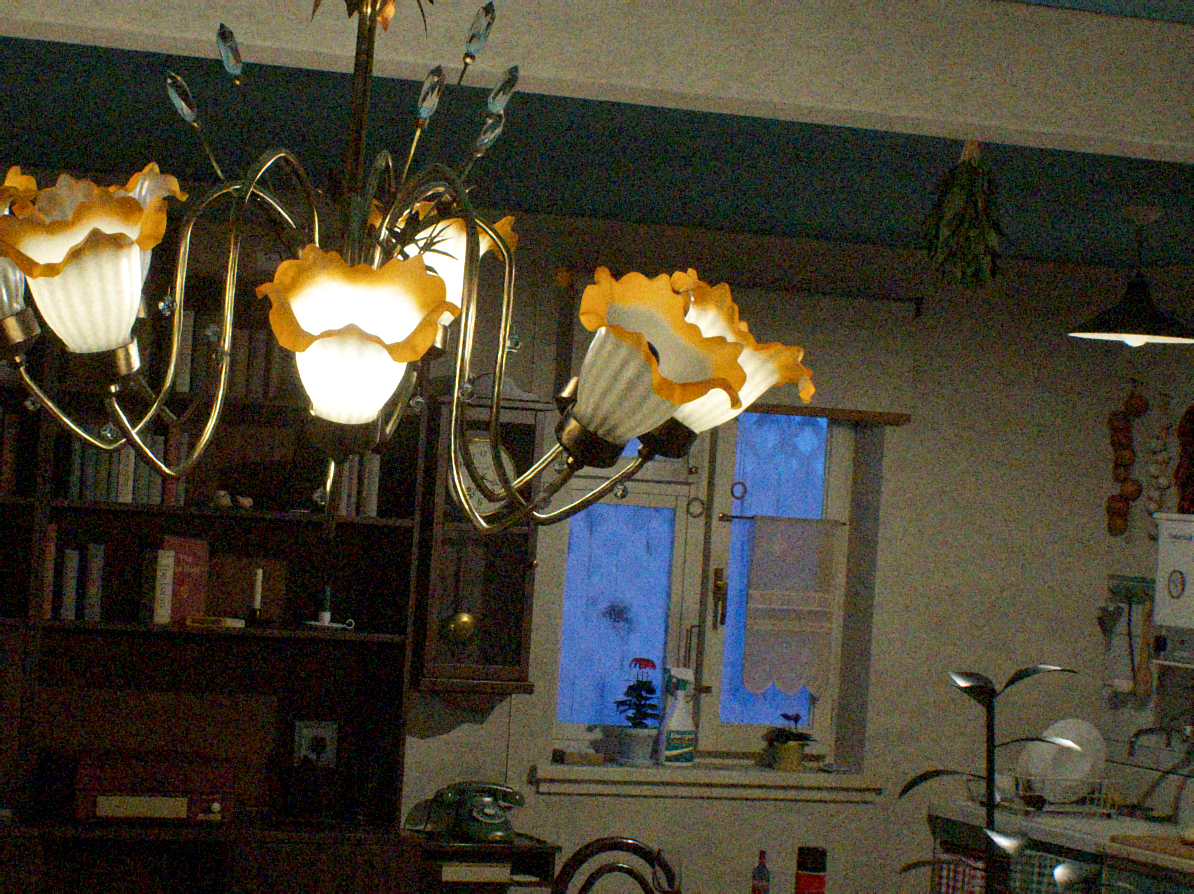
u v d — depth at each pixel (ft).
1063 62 15.369
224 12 13.955
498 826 29.427
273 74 20.284
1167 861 27.937
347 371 9.144
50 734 28.649
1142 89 15.519
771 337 30.885
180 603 28.621
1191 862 27.648
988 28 15.229
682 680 31.065
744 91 14.802
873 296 31.471
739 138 22.287
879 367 31.275
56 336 27.589
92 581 27.914
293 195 29.401
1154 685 31.533
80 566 28.079
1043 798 22.376
